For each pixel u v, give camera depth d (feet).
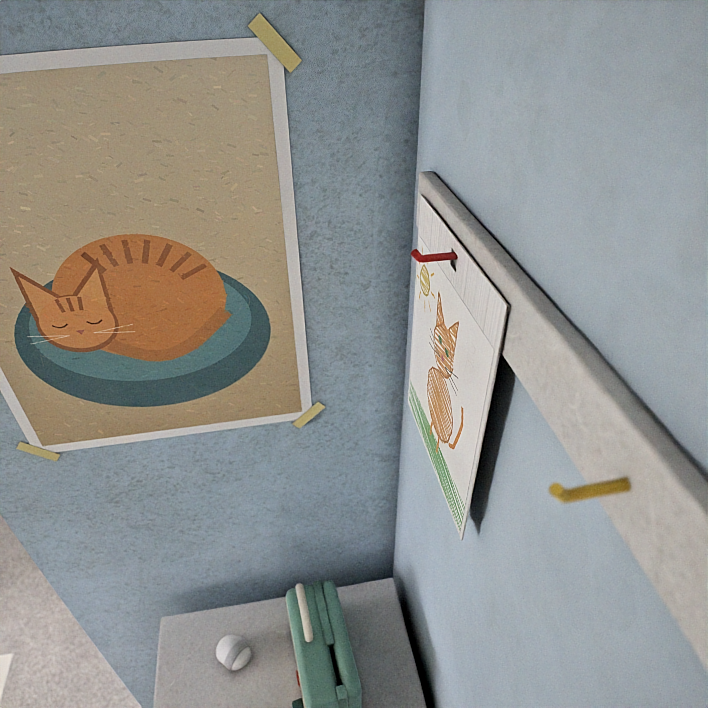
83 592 3.162
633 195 0.825
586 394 0.938
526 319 1.133
